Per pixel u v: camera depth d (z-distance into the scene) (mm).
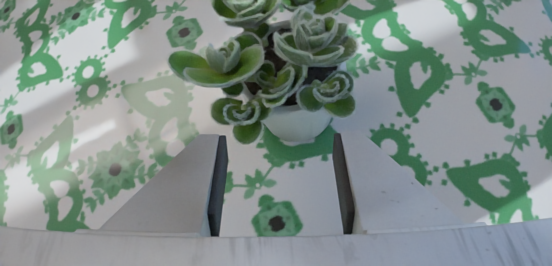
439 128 235
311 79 206
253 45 197
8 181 260
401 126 239
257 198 233
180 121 259
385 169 116
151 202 107
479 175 221
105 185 248
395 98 247
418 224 97
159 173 117
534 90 236
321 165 236
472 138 230
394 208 103
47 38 310
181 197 108
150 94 271
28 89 291
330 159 237
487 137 229
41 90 288
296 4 208
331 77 195
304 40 170
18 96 290
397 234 69
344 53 178
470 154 226
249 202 233
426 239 68
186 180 114
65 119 273
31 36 315
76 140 265
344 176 117
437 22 265
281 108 201
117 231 95
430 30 263
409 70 253
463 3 270
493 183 217
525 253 63
